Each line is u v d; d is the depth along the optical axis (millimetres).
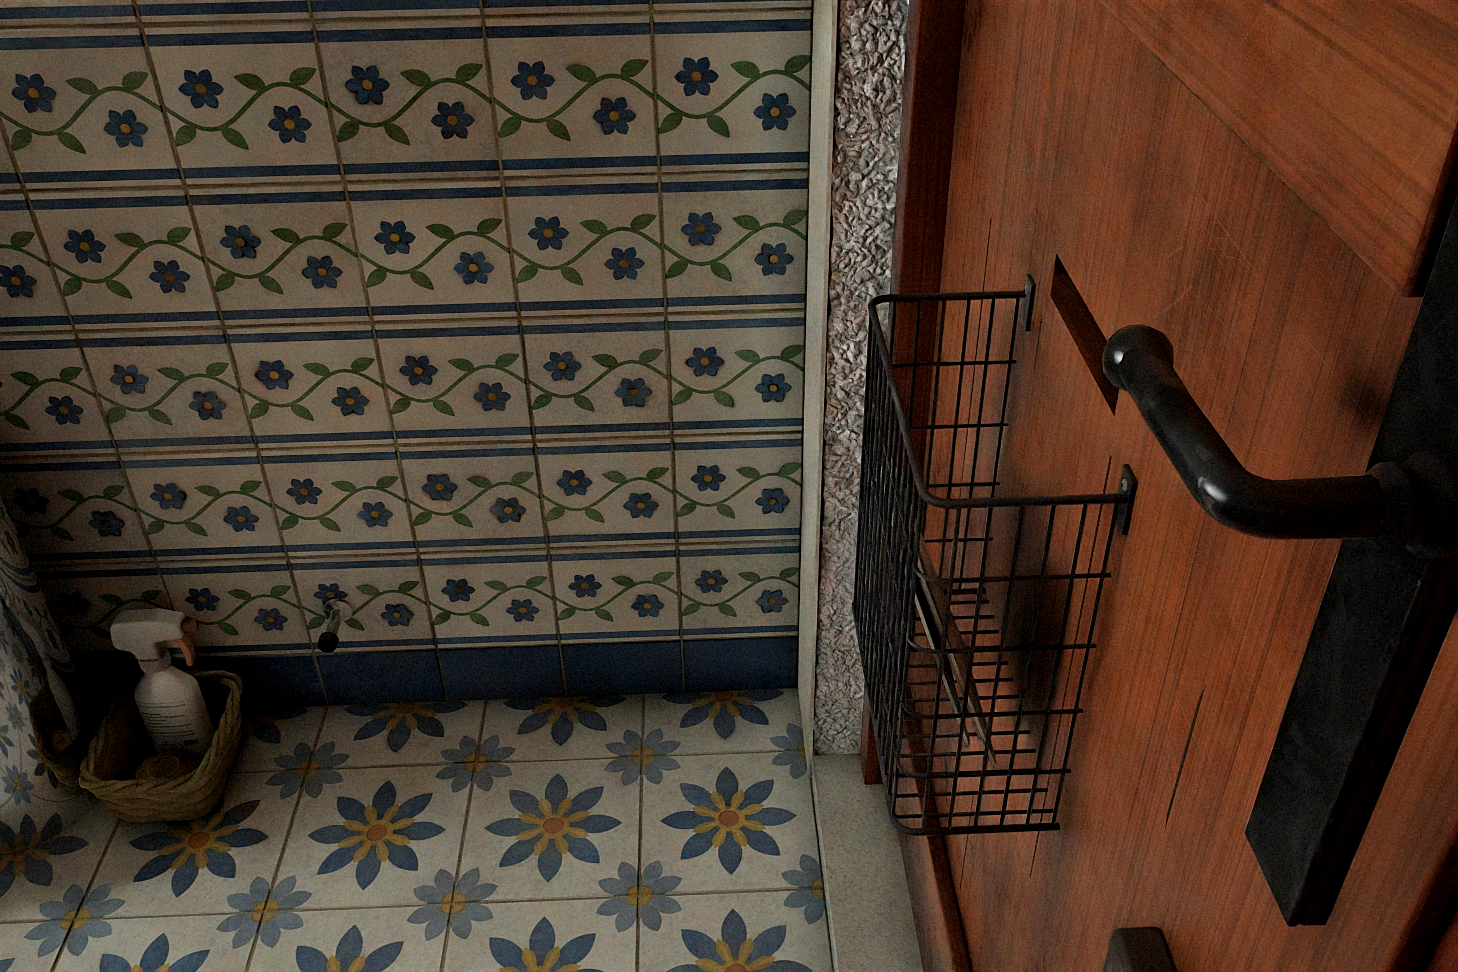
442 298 1315
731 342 1359
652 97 1203
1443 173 335
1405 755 367
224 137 1209
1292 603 460
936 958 1137
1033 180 789
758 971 1323
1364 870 392
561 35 1167
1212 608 532
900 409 693
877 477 789
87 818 1499
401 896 1404
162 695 1503
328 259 1285
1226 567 517
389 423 1400
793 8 1163
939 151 1035
